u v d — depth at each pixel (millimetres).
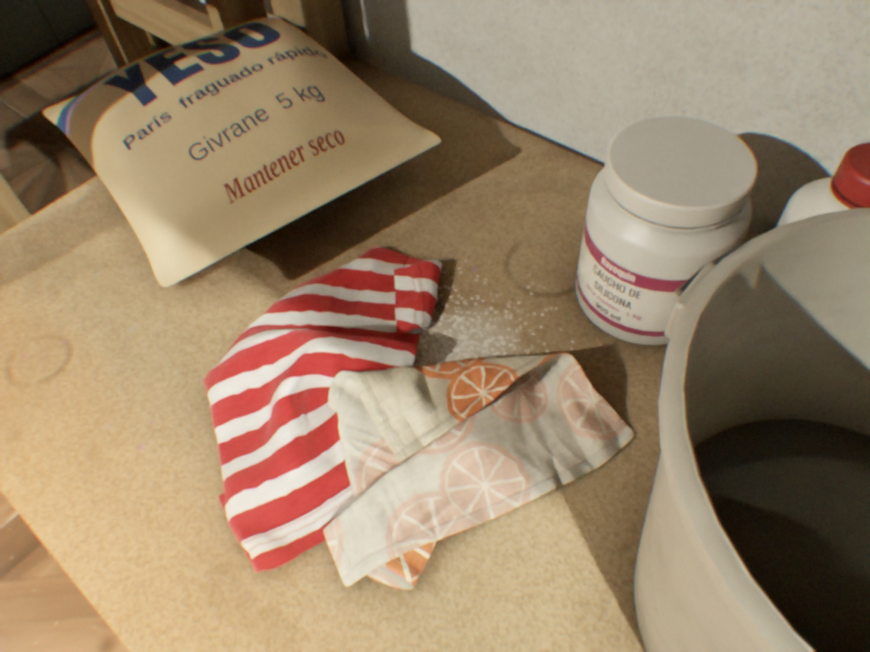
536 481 439
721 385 344
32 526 440
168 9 871
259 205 516
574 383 462
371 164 550
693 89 541
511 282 548
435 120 688
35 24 1085
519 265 558
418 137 569
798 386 367
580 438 453
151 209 501
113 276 577
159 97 539
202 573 416
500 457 448
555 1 573
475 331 518
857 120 471
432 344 513
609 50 569
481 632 386
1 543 603
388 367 478
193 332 534
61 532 437
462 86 717
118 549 428
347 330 513
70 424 487
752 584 193
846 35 441
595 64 588
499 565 409
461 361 483
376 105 566
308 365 459
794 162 524
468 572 407
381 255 562
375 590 404
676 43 525
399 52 748
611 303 479
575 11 566
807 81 477
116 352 526
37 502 451
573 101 631
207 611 401
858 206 358
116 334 537
